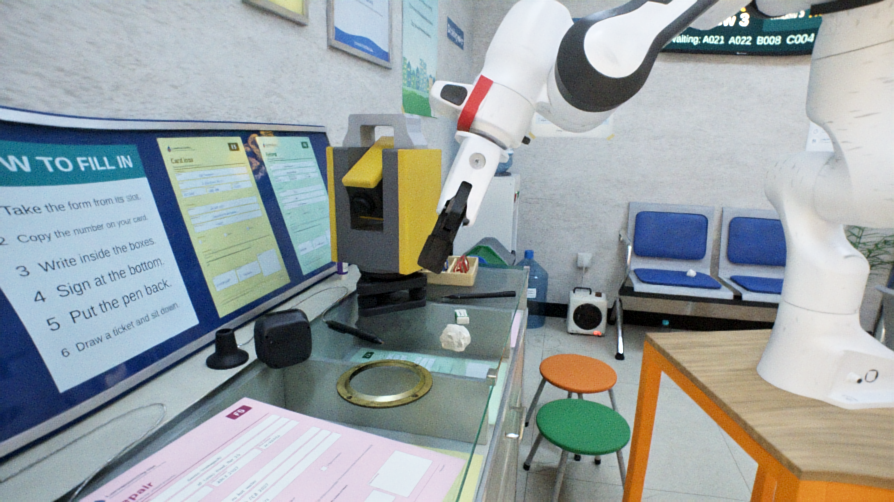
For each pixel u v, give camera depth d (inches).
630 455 42.38
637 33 19.32
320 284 41.56
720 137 111.55
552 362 79.09
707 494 64.25
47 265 20.94
